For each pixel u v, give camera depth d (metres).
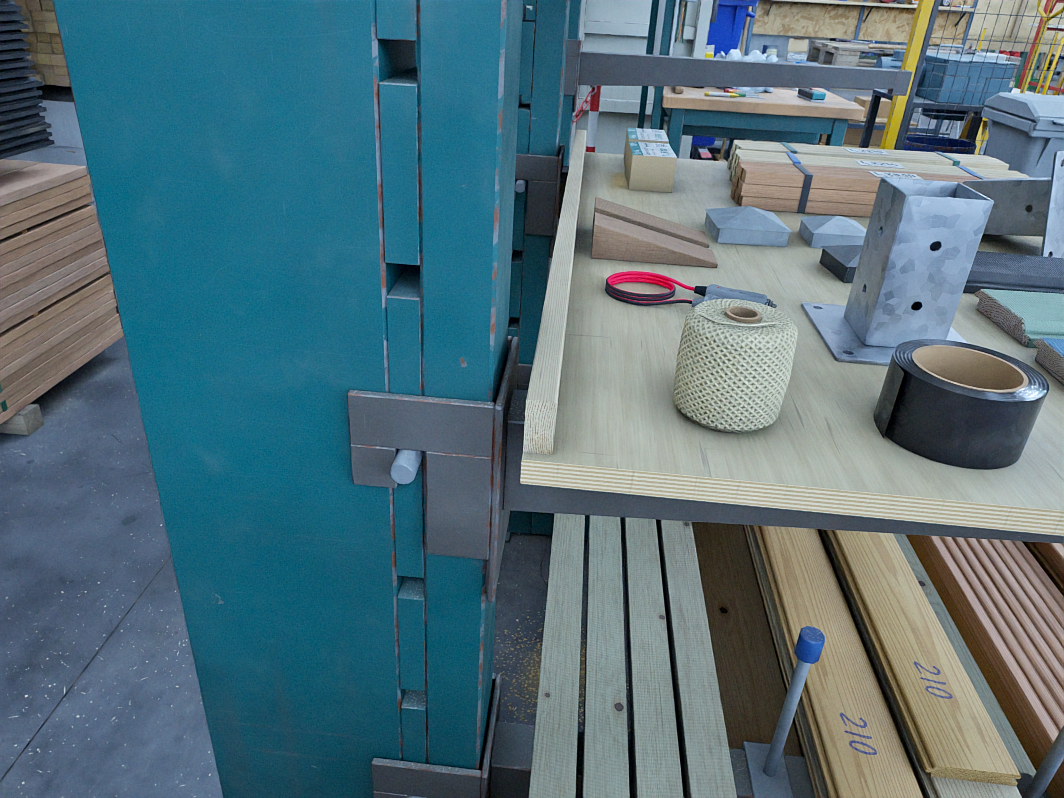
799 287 0.927
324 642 0.757
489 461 0.626
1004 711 0.964
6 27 2.084
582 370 0.698
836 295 0.909
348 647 0.757
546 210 1.530
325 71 0.506
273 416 0.637
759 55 2.901
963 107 3.587
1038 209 1.069
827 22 5.998
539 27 1.385
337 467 0.656
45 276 2.280
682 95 2.752
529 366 1.696
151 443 0.663
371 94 0.510
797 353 0.755
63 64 2.550
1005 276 0.941
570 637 0.984
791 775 0.875
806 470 0.569
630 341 0.761
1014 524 0.548
